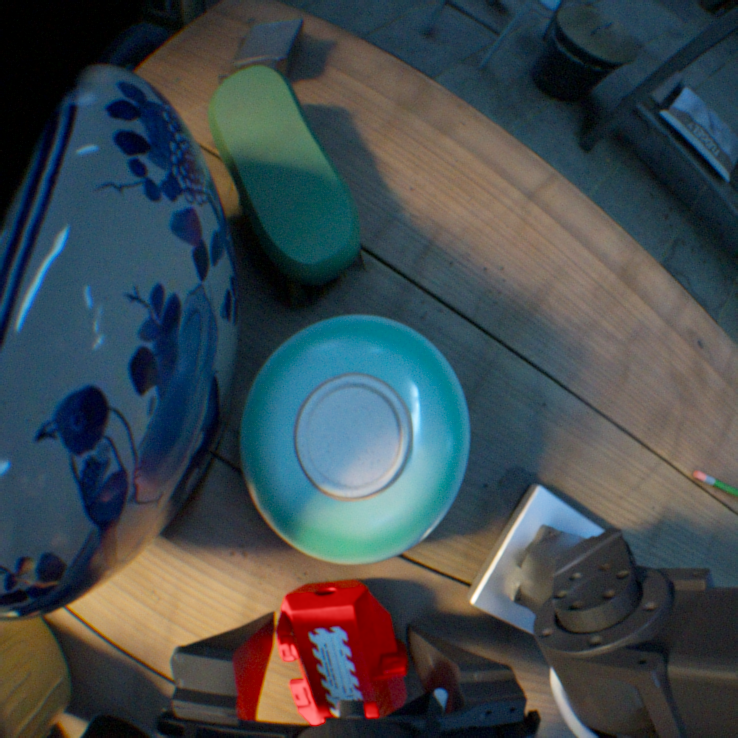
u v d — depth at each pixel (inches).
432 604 8.83
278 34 2.74
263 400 4.42
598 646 5.23
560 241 10.26
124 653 3.31
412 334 6.19
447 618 9.08
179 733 2.29
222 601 5.47
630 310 11.95
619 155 46.14
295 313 6.28
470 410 9.22
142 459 2.14
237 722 3.10
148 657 3.83
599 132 39.21
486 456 9.56
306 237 4.87
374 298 7.43
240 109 2.90
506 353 9.66
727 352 14.84
